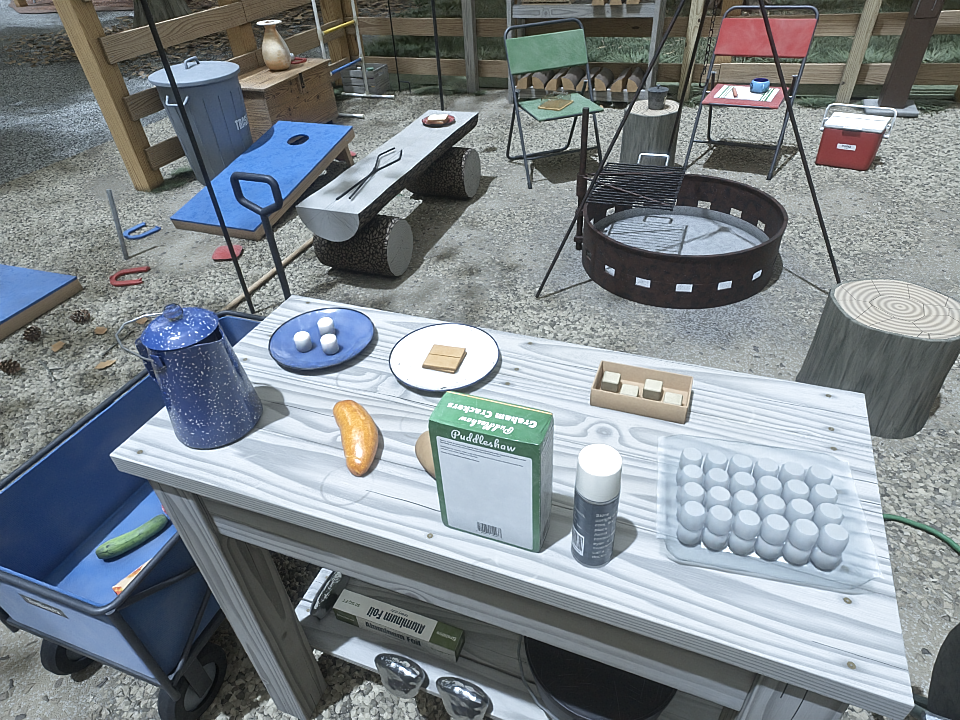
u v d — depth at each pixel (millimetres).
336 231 2872
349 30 5995
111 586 1527
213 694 1551
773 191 3714
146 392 1729
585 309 2850
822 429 940
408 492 889
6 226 3958
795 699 722
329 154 4093
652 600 738
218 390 937
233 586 1160
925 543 1802
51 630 1414
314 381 1103
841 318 2027
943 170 3773
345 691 1563
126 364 2715
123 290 3239
